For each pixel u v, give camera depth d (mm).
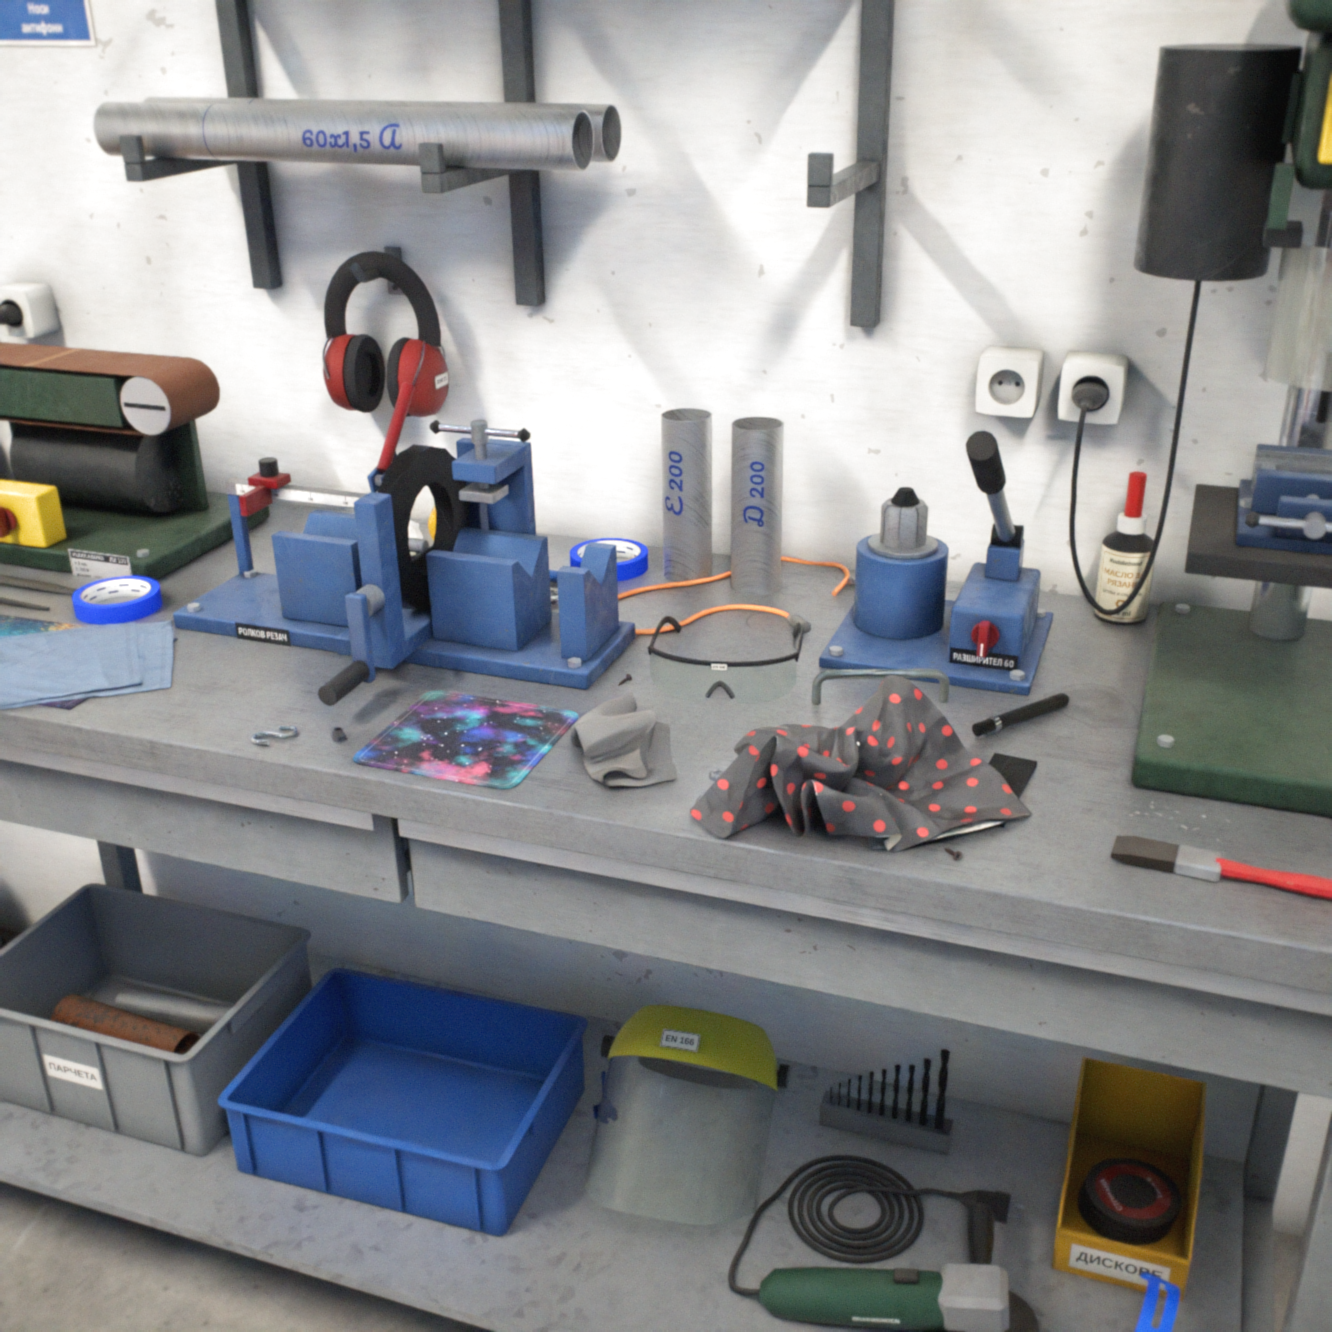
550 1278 1757
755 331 1745
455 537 1637
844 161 1630
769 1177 1900
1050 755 1379
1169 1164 1906
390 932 2360
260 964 2167
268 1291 1944
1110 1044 1248
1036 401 1623
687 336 1776
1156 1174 1846
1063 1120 2060
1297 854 1221
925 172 1605
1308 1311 1303
